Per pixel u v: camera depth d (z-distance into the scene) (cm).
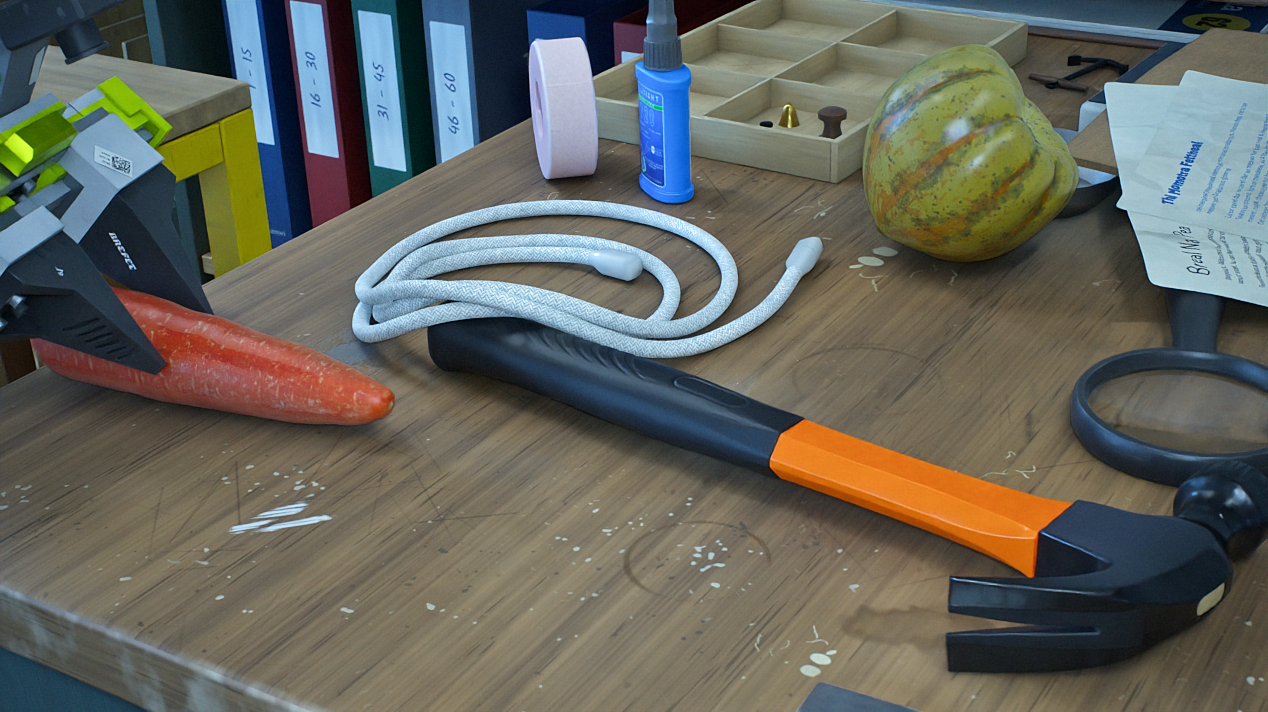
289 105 175.7
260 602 55.3
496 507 60.0
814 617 53.6
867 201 77.0
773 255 78.8
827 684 50.0
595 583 55.6
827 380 67.6
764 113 95.3
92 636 55.0
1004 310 72.7
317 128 172.0
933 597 54.3
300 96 171.5
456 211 85.0
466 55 158.2
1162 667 50.7
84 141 67.8
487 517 59.5
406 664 52.1
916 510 55.5
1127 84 87.2
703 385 61.8
